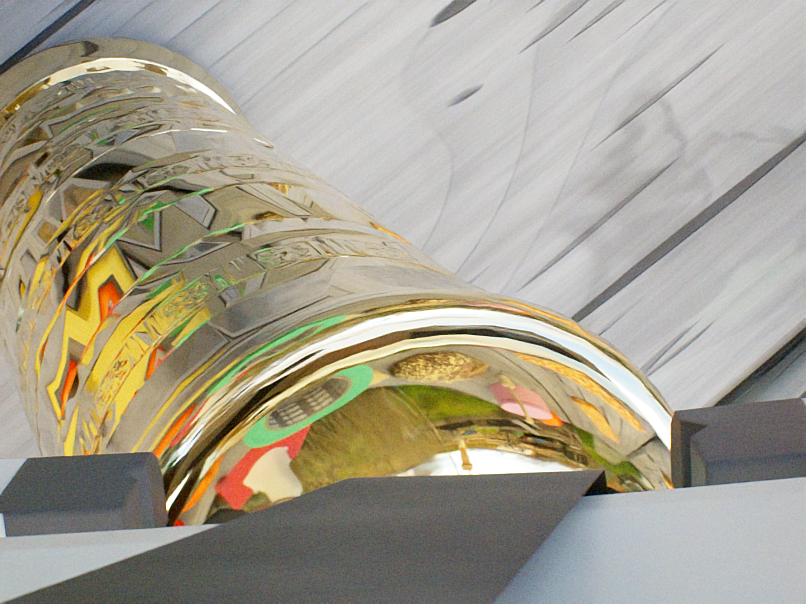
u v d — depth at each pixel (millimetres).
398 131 316
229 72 303
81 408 171
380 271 157
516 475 83
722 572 68
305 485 129
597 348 146
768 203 345
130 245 188
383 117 314
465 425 131
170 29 298
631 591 67
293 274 162
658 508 76
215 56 301
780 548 70
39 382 193
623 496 81
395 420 131
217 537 58
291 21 304
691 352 348
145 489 126
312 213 184
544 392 136
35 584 73
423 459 129
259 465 133
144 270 179
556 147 326
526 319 143
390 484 80
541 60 321
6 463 128
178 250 179
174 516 136
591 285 337
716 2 329
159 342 162
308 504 71
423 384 134
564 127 326
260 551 53
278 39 304
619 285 339
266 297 155
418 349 138
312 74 308
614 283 339
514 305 144
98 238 197
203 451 137
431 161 319
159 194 199
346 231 177
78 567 75
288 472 131
